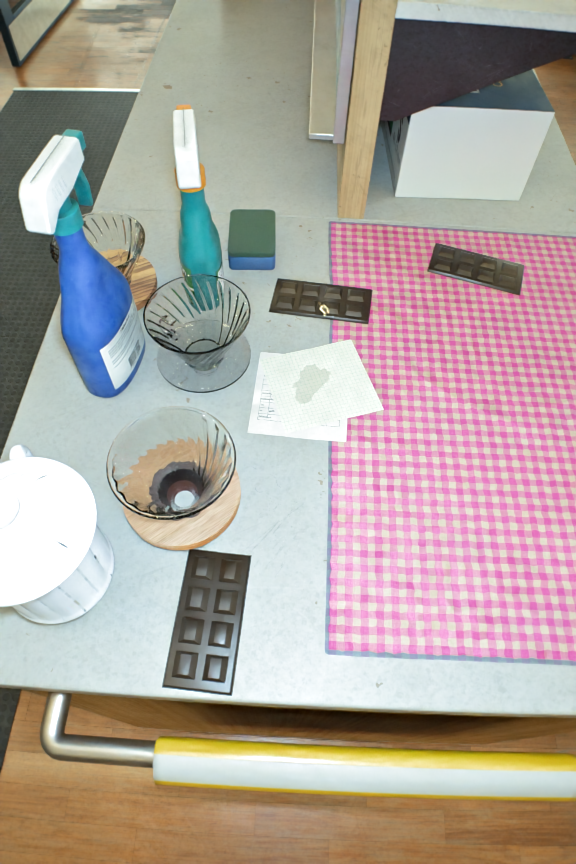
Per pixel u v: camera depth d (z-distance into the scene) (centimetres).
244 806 117.0
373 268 77.8
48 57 288.9
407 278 76.9
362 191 79.5
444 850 113.2
